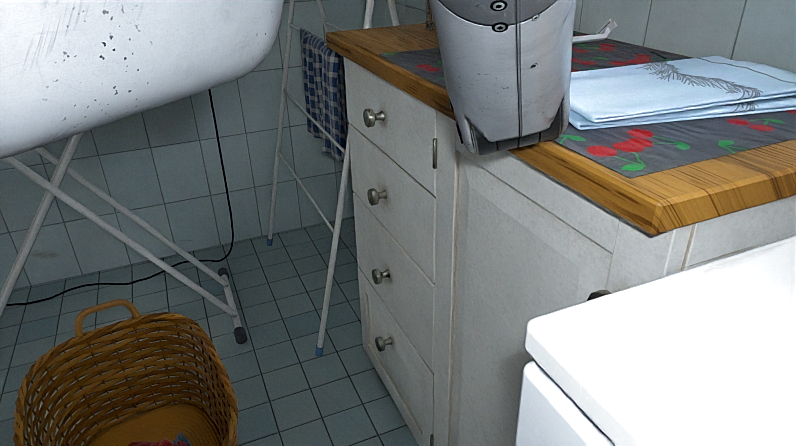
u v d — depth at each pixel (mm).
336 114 1390
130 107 217
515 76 331
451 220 778
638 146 484
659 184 416
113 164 1769
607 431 233
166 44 208
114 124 1720
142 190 1840
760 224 459
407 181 900
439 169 779
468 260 758
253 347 1540
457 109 403
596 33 904
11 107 168
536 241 596
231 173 1936
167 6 200
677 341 259
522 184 596
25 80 167
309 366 1466
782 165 442
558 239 562
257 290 1778
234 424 981
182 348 1290
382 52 868
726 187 413
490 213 675
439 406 983
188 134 1821
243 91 1831
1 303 1378
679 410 223
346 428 1282
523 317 654
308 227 2142
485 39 297
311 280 1821
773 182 432
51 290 1806
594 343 259
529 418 289
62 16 167
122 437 1266
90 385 1242
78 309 1711
